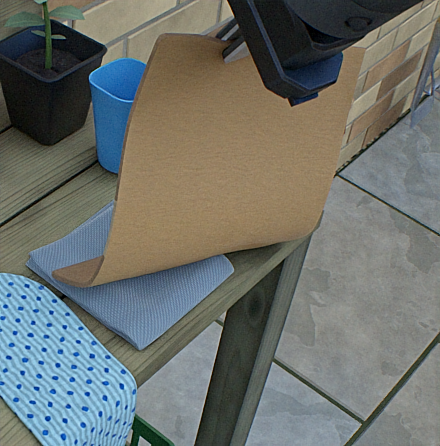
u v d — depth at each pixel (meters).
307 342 1.807
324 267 1.947
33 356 0.722
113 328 0.745
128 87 0.856
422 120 2.323
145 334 0.732
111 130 0.828
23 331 0.738
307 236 0.853
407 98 2.284
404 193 2.121
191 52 0.617
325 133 0.722
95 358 0.721
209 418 1.108
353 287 1.910
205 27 1.309
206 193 0.700
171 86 0.632
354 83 0.709
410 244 2.003
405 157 2.213
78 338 0.735
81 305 0.760
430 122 2.318
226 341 0.993
